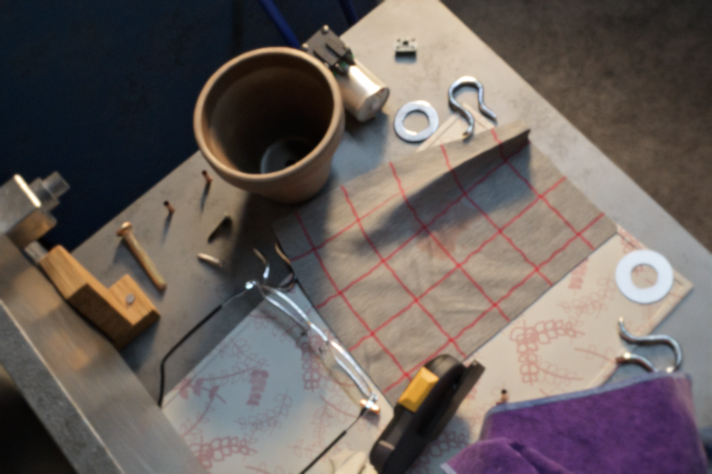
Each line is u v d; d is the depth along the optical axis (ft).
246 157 3.168
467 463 2.319
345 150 3.218
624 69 6.368
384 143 3.206
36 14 3.630
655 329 2.885
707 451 2.629
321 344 3.012
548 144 3.121
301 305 3.062
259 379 3.005
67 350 2.223
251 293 3.106
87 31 3.836
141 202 3.266
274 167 3.212
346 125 3.247
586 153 3.093
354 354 2.983
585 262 2.974
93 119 4.184
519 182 3.083
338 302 3.043
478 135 3.155
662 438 2.274
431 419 2.772
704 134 6.147
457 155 3.143
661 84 6.297
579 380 2.864
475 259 3.023
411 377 2.935
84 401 1.970
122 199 4.666
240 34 4.398
